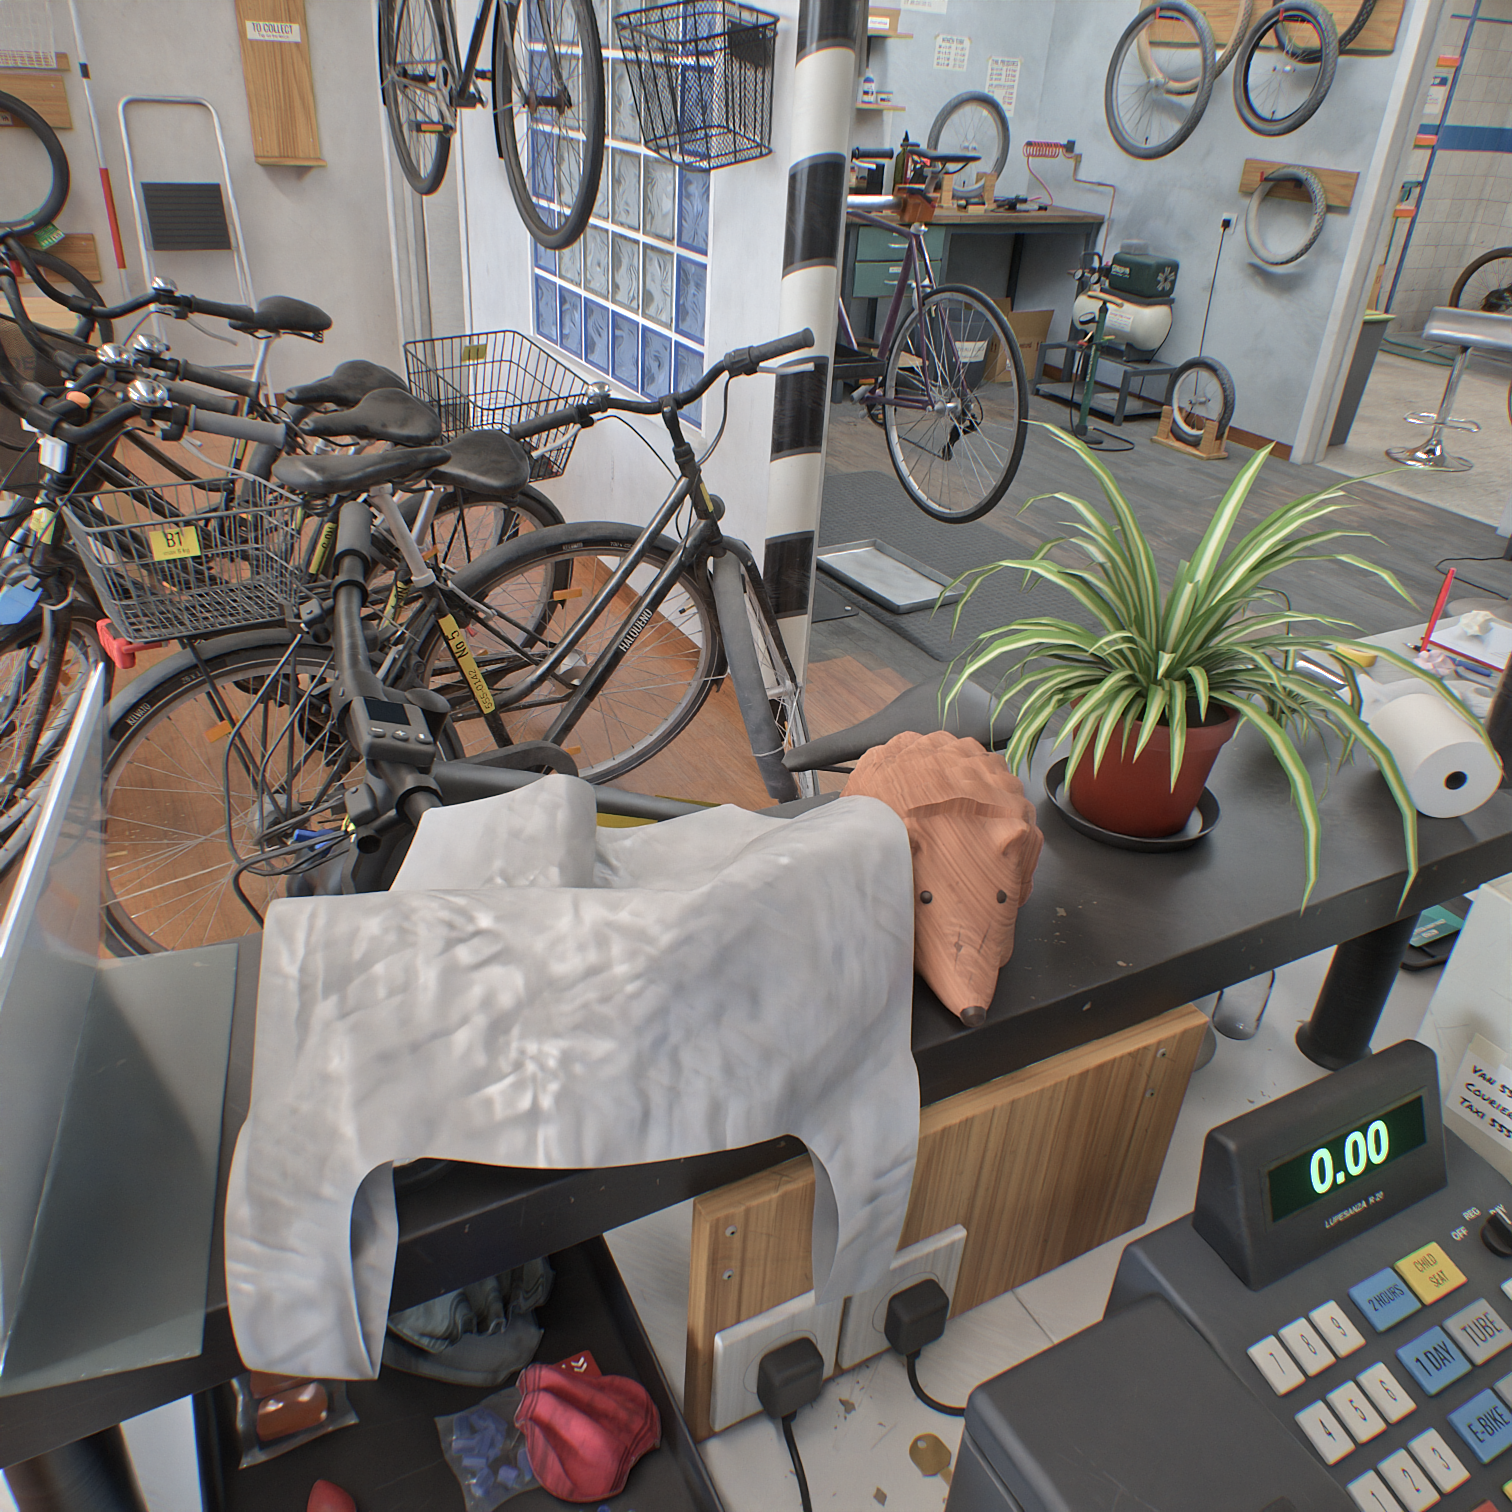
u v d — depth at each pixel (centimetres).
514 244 409.5
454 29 329.9
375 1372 55.7
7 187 470.8
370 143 523.2
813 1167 68.3
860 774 76.6
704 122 249.0
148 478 460.6
